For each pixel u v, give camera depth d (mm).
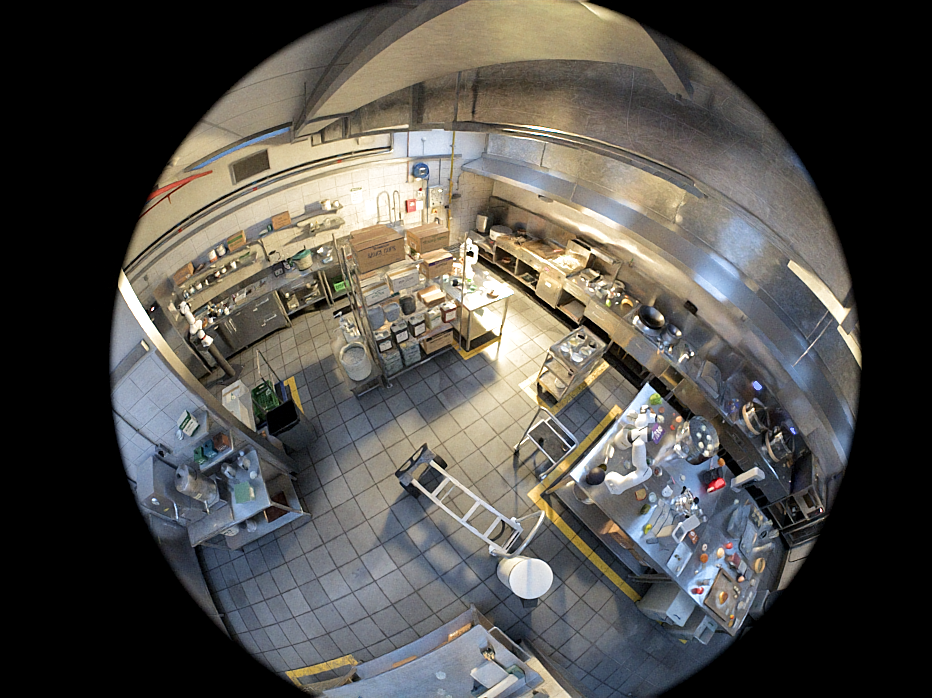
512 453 2852
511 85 326
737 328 2599
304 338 3595
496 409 3206
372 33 221
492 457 2800
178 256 1711
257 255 2932
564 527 2326
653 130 221
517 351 3871
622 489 1779
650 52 64
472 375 3502
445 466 2529
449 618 1617
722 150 159
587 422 3200
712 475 1834
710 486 1763
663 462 2051
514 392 3396
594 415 3278
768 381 2326
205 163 904
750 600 822
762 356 2337
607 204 2938
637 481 1569
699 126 161
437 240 2339
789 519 1672
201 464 1068
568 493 2381
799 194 92
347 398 3043
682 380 2981
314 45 181
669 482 1888
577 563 2058
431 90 470
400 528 2172
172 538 798
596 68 199
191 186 1271
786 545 1519
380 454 2655
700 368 3031
